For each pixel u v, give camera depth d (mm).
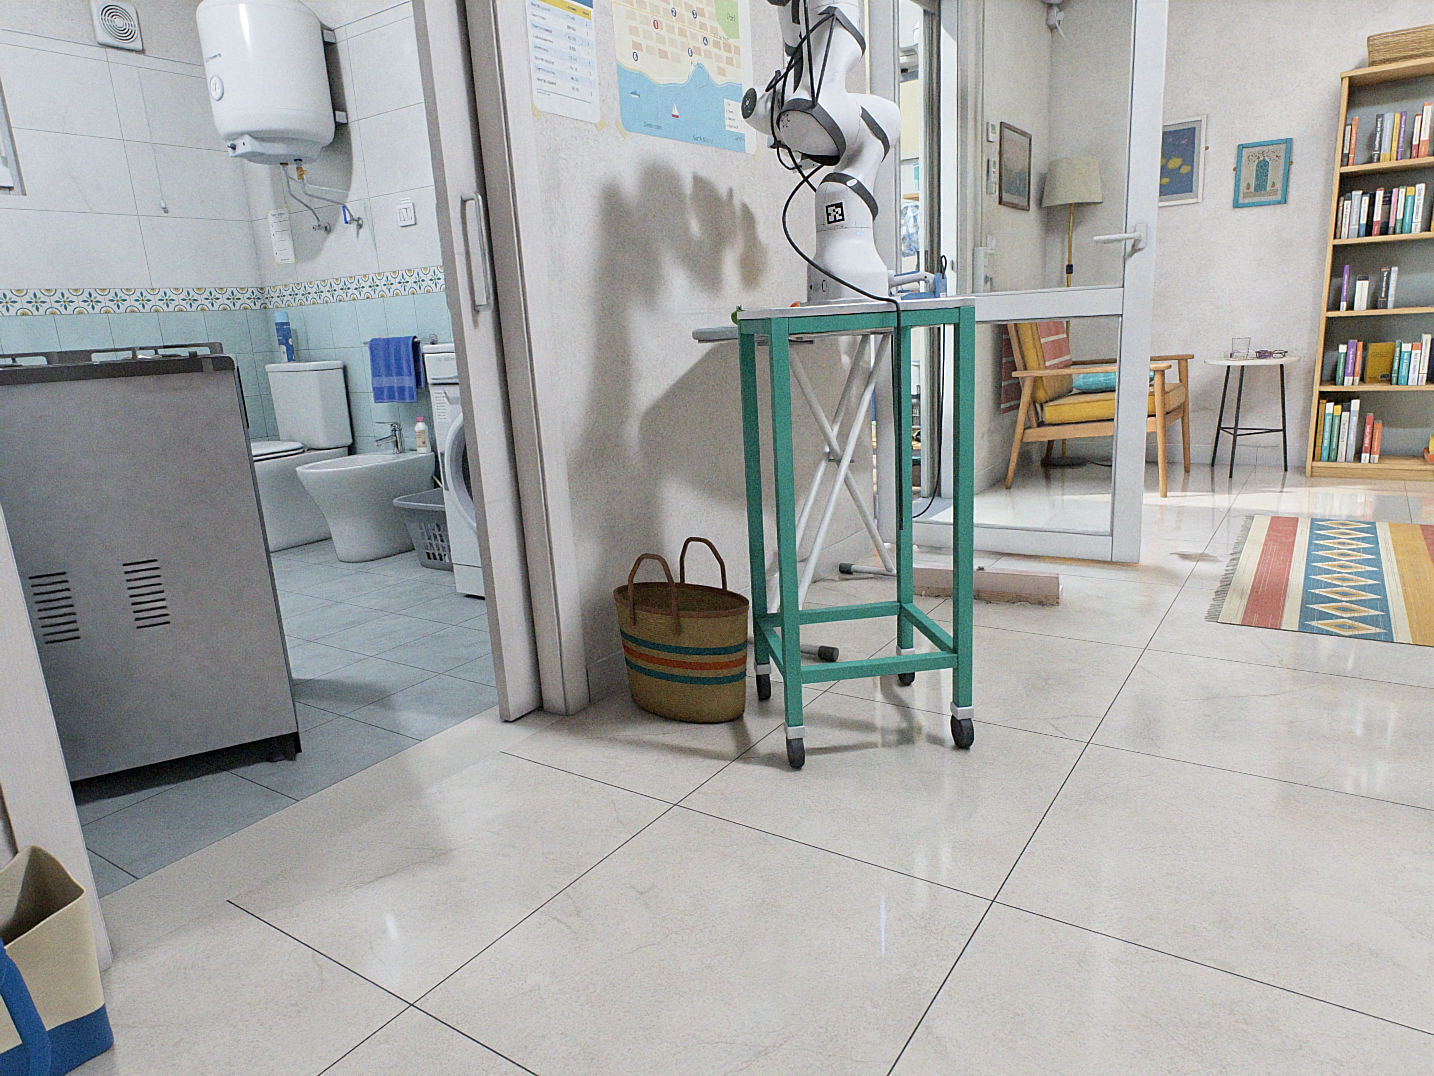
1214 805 1624
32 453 1692
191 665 1875
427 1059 1160
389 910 1466
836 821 1645
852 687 2226
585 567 2173
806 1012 1200
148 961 1378
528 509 2069
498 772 1903
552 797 1789
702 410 2509
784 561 1744
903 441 2085
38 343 3687
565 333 2052
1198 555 3157
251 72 3451
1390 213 4101
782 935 1352
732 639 2007
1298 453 4587
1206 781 1705
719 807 1716
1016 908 1381
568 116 1999
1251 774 1720
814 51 1706
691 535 2517
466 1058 1157
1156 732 1907
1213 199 4552
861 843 1573
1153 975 1229
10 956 1085
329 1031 1216
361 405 4192
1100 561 3158
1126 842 1530
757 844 1588
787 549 1739
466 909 1457
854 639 2550
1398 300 4224
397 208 3745
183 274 4116
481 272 1945
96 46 3762
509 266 1933
